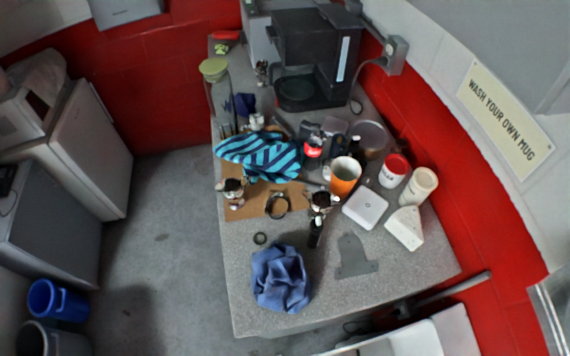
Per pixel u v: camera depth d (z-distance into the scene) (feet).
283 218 2.371
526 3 0.396
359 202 2.328
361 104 3.194
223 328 4.383
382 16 2.509
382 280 2.020
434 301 2.474
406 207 2.147
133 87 4.993
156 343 4.169
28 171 3.228
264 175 2.497
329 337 4.259
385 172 2.404
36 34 3.368
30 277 3.673
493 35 0.531
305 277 1.936
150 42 4.323
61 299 3.644
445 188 2.161
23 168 3.261
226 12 4.230
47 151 3.451
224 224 2.346
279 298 1.839
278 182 2.503
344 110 3.160
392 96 2.760
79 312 4.066
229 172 2.650
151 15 3.655
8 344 2.695
